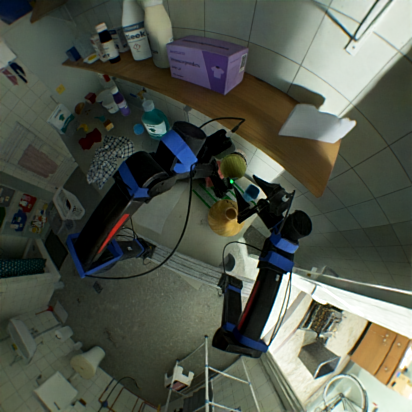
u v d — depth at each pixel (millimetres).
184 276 683
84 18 265
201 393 632
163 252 678
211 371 1219
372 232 379
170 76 322
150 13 159
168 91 305
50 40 314
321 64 173
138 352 1274
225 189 328
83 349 1202
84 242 230
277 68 260
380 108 137
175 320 1402
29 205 1133
